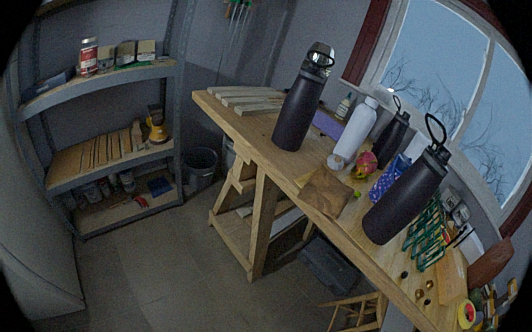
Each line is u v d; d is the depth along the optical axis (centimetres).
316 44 41.9
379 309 41.4
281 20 104.9
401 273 26.2
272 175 43.4
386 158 55.8
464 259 33.6
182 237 104.6
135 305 60.8
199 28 78.1
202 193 136.3
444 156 19.6
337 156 45.7
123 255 78.8
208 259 99.6
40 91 20.8
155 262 85.5
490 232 32.8
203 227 115.2
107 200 91.3
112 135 77.5
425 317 17.9
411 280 25.6
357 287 105.7
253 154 46.6
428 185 21.6
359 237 32.5
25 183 22.9
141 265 80.1
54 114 42.3
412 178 24.2
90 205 81.9
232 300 84.4
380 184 39.8
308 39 97.3
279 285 98.7
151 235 97.0
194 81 103.3
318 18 84.8
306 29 94.8
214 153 138.6
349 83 84.2
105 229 79.6
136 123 83.5
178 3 56.0
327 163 47.2
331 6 74.2
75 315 31.6
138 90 80.2
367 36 68.4
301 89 38.8
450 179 57.2
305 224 141.8
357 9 64.0
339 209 34.8
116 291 60.7
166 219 109.6
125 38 53.2
